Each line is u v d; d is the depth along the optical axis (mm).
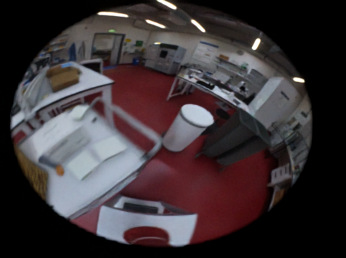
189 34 2592
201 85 1600
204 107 2523
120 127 1397
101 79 617
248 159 1495
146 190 846
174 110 2042
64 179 174
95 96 1794
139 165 296
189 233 163
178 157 1263
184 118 874
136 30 2735
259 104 1174
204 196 872
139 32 2961
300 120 924
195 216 264
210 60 3081
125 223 188
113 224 164
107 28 1785
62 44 1100
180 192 892
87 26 1071
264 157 1657
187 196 859
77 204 127
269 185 894
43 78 491
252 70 2247
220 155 1214
